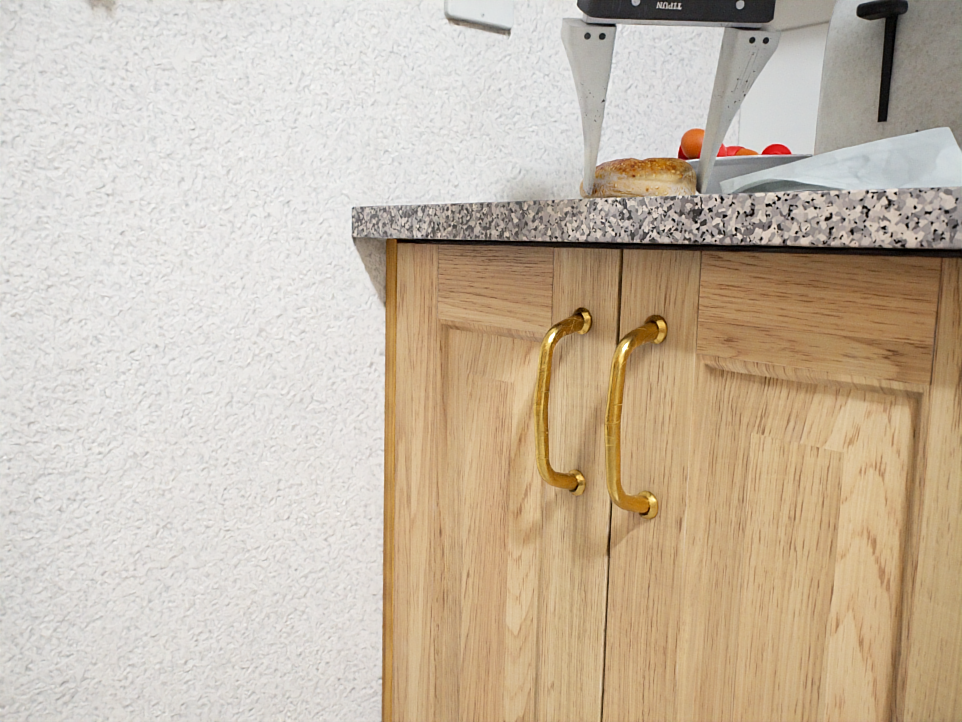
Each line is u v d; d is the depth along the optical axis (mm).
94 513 751
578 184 1054
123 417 756
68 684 754
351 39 848
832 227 476
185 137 762
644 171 636
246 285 811
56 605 740
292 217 832
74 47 700
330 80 839
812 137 1142
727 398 591
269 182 813
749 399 577
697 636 625
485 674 812
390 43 875
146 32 732
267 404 838
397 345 891
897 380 494
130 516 770
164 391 776
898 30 706
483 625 810
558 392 710
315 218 846
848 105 742
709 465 608
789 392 556
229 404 814
